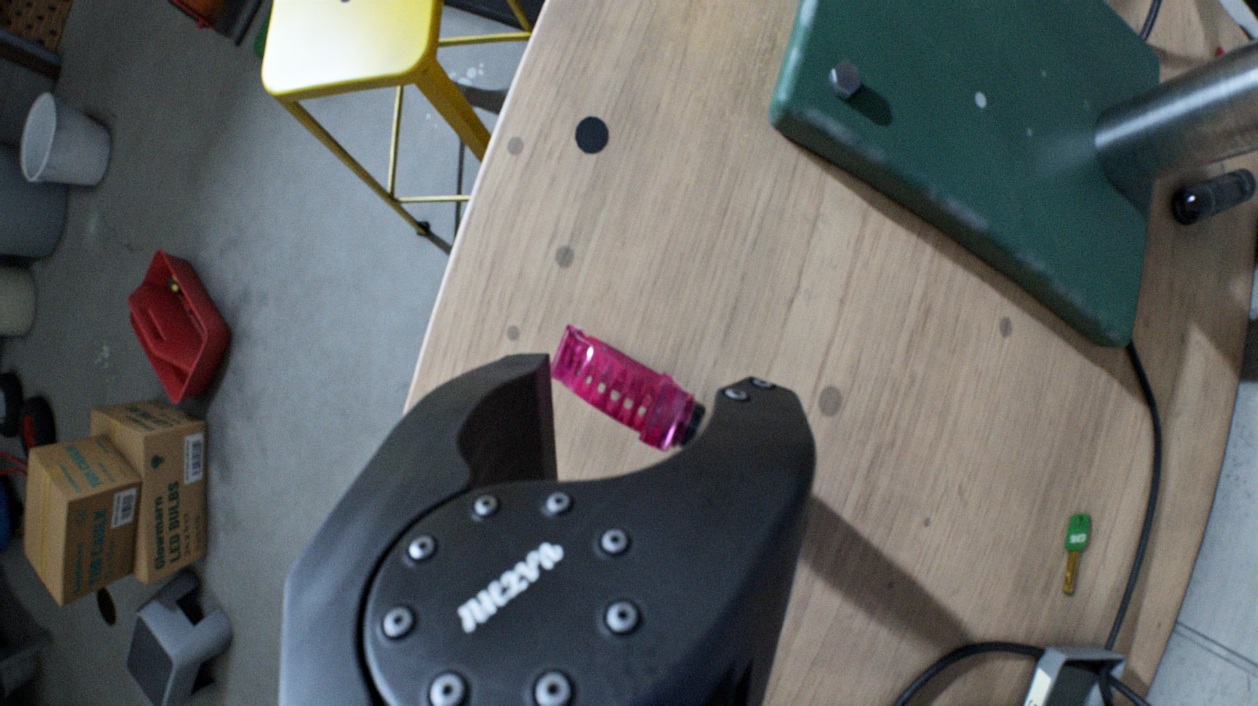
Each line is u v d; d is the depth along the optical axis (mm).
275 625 1198
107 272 1209
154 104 1191
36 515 717
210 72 1180
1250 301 225
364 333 1169
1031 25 202
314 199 1169
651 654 51
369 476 79
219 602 1207
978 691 239
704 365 243
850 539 241
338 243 1168
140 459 948
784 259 240
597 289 244
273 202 1175
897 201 237
